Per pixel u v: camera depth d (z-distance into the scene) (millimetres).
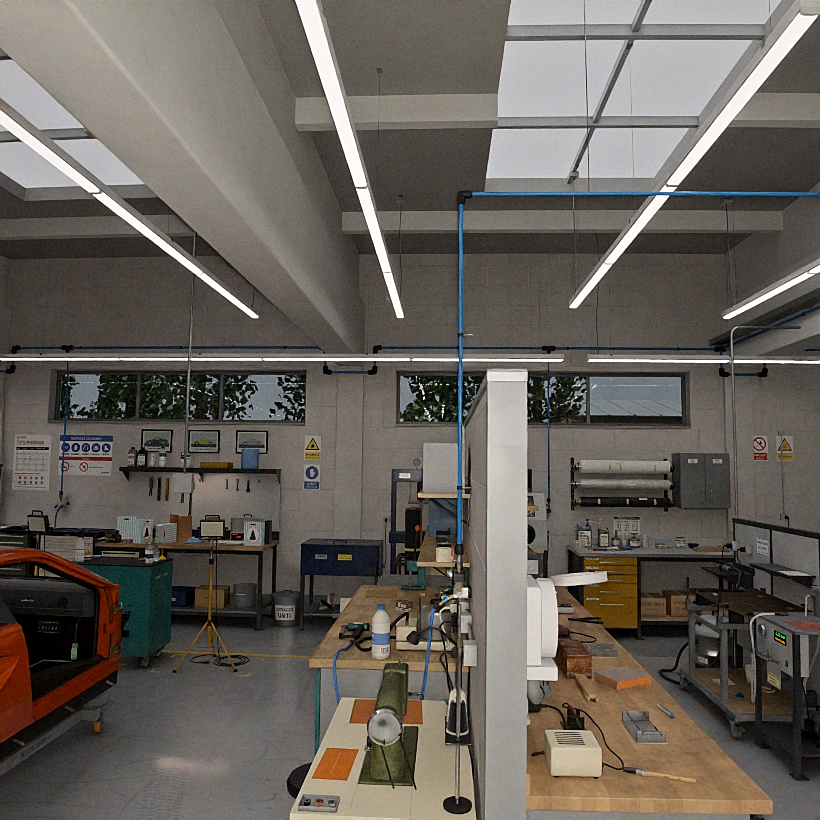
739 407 7479
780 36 2107
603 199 6202
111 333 8054
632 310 7709
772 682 3933
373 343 7852
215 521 5726
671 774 1850
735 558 5722
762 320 6300
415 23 3733
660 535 7463
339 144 5202
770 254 6605
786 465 7449
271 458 7800
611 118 4947
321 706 2974
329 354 6959
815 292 5367
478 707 2204
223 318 7987
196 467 7842
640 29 3879
